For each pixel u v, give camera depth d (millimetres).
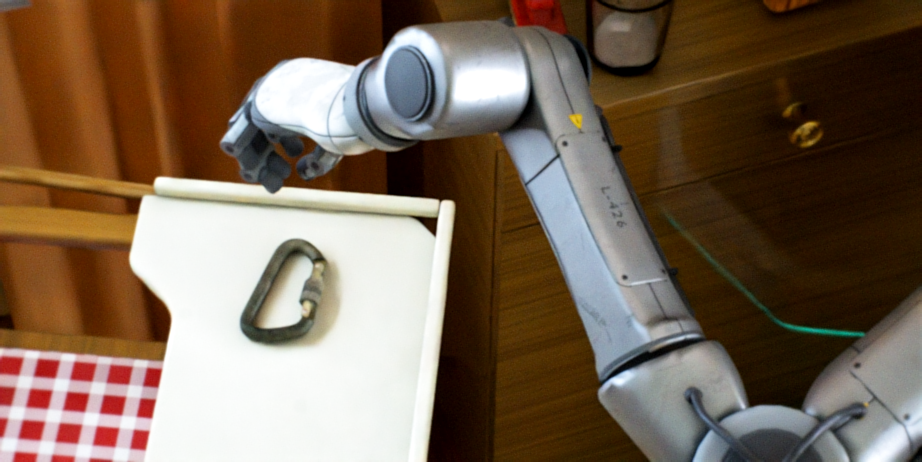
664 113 1996
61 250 2374
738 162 2092
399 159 2437
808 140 2049
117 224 1962
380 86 1563
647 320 1511
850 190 2191
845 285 2329
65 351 2109
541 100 1560
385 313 1896
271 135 1759
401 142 1606
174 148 2283
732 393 1491
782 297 2307
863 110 2092
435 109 1525
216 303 1900
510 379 2262
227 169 2280
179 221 1948
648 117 1993
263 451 1820
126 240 1954
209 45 2137
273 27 2206
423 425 1819
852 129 2110
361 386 1855
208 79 2184
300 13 2168
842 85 2050
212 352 1873
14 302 2359
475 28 1547
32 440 2021
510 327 2187
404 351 1875
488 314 2200
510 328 2188
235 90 2189
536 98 1561
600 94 1948
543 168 1563
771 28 1991
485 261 2149
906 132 2144
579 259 1545
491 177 2031
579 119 1569
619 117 1958
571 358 2268
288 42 2217
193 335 1882
